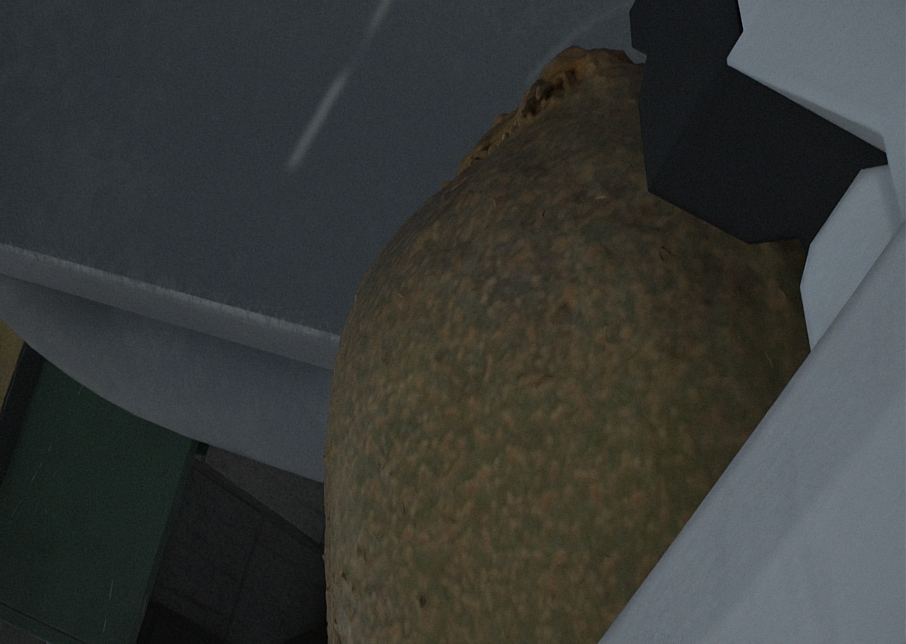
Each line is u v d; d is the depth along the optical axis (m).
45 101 0.253
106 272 0.235
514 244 0.096
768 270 0.090
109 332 0.340
